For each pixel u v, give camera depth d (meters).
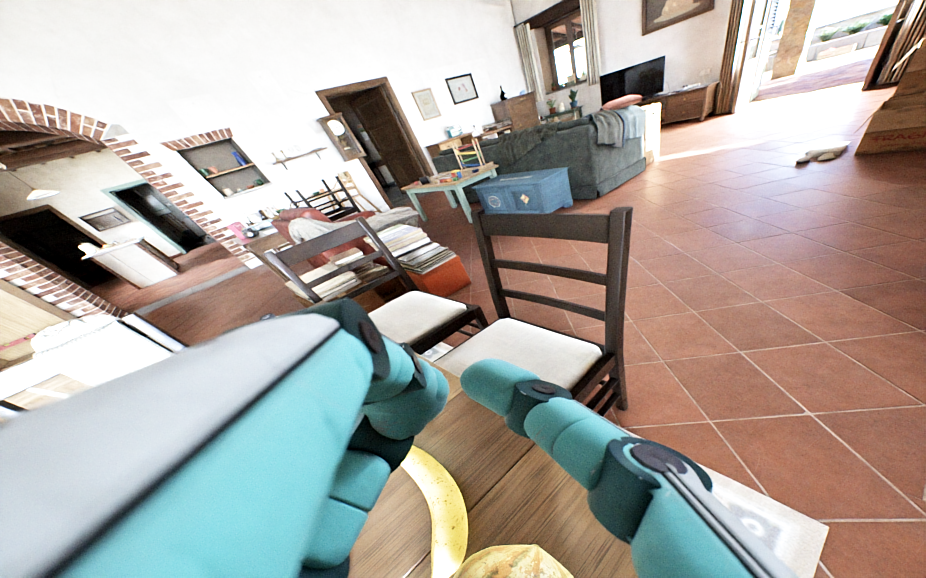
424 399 0.084
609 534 0.272
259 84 3.803
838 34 6.906
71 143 5.224
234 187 4.208
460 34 5.089
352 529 0.066
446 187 3.227
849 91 3.850
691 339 1.236
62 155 5.211
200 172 3.947
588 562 0.260
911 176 1.817
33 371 0.793
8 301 3.200
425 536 0.309
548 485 0.319
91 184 6.582
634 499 0.058
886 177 1.883
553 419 0.080
